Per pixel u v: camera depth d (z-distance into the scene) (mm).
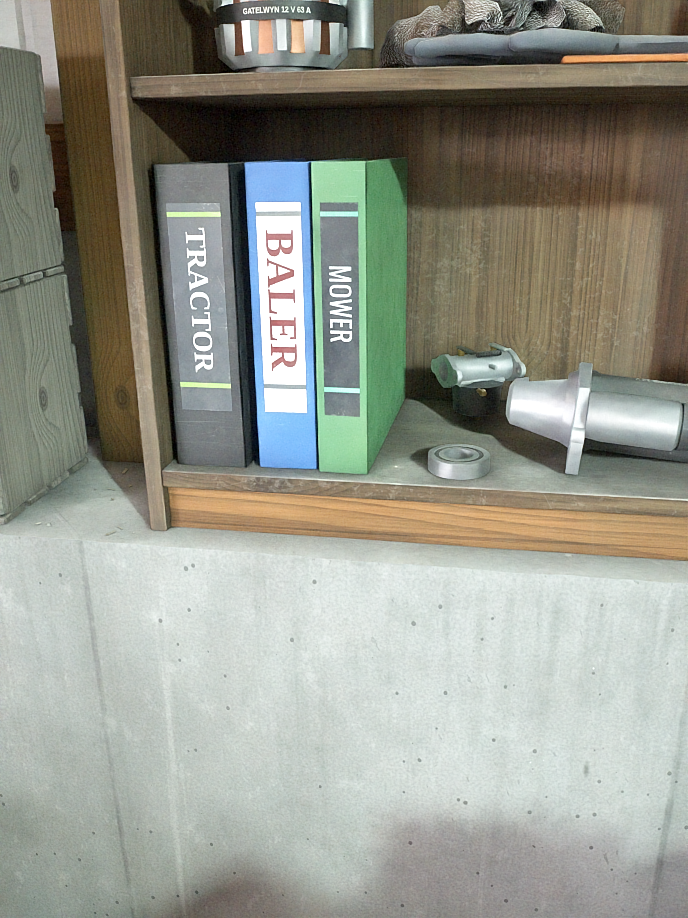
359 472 842
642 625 789
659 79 666
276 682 887
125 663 915
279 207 772
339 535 862
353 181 748
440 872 936
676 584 772
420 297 1056
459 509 828
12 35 1097
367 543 851
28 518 919
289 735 908
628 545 809
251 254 791
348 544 849
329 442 838
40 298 947
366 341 795
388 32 848
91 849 1024
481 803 893
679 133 940
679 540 798
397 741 885
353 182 748
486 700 848
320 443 840
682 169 952
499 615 813
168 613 882
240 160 1019
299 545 849
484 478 828
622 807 863
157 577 869
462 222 1016
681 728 819
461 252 1028
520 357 1059
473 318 1053
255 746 922
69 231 1176
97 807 997
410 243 1035
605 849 885
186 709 921
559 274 1016
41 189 938
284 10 764
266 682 889
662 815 858
